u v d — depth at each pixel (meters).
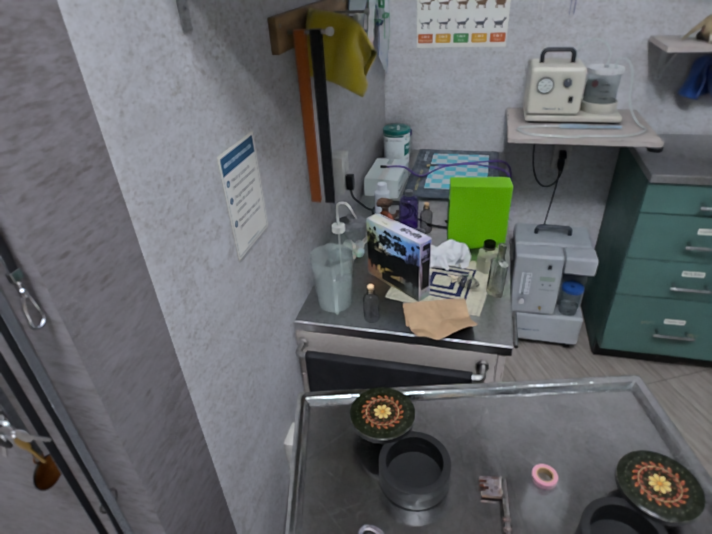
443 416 0.865
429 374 1.154
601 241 2.221
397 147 1.993
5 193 0.463
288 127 1.128
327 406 0.899
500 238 1.467
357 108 1.732
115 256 0.615
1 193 0.459
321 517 0.724
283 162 1.118
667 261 1.824
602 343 2.088
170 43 0.683
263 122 0.997
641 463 0.712
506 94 2.058
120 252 0.623
